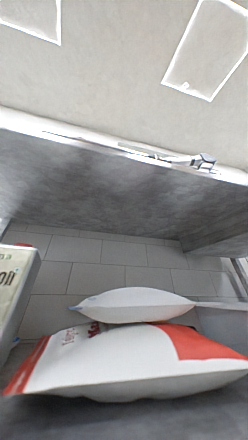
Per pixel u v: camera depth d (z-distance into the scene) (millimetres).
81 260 855
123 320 359
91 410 243
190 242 915
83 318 691
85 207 709
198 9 1131
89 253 894
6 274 339
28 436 197
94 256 890
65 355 276
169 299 412
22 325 622
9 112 1679
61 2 1108
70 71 1459
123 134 2028
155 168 483
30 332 615
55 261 814
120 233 1008
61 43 1290
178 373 265
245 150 2222
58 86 1567
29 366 279
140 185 559
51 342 413
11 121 1575
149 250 1020
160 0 1099
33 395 276
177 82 1522
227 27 1205
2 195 631
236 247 811
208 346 320
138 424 218
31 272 395
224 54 1341
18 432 203
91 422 220
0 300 309
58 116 1833
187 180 531
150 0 1100
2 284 326
